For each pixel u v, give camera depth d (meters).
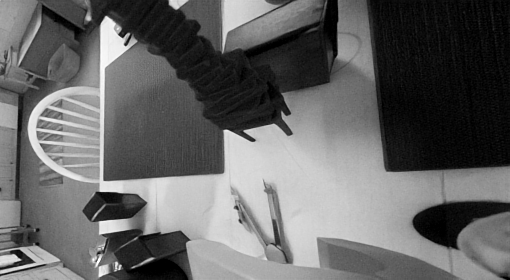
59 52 2.091
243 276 0.105
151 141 0.414
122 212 0.398
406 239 0.180
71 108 2.191
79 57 2.069
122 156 0.483
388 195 0.188
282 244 0.247
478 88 0.157
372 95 0.198
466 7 0.162
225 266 0.117
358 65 0.206
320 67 0.194
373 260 0.104
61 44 2.097
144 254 0.269
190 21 0.102
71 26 2.059
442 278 0.083
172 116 0.377
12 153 3.581
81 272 1.883
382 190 0.191
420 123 0.176
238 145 0.289
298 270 0.102
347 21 0.213
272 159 0.258
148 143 0.421
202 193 0.328
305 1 0.154
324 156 0.222
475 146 0.157
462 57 0.163
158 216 0.395
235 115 0.174
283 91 0.246
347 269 0.123
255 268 0.109
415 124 0.178
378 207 0.193
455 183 0.164
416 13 0.180
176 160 0.367
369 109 0.199
